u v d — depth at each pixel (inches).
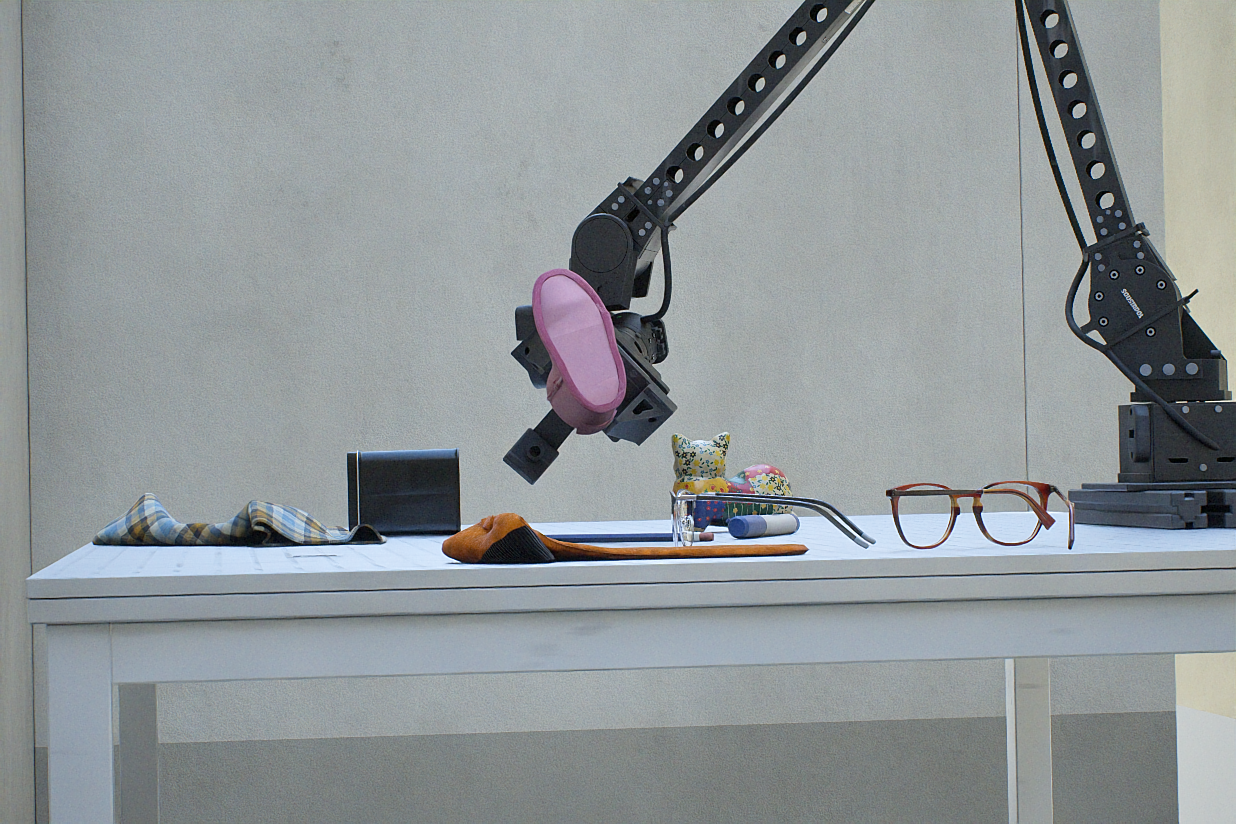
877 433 207.25
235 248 202.01
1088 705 208.75
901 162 207.81
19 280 193.26
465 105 204.12
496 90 204.40
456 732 203.26
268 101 202.47
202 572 77.04
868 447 207.15
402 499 111.66
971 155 208.43
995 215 208.57
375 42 203.44
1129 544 84.29
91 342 200.71
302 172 202.67
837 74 207.36
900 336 207.57
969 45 208.56
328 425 202.57
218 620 76.20
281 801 201.71
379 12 203.51
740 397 206.10
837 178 207.23
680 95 205.97
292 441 202.25
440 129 203.88
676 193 109.15
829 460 206.79
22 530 191.51
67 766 75.67
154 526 104.60
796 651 77.92
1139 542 85.86
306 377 202.44
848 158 207.35
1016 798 131.14
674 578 77.14
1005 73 208.84
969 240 208.31
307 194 202.68
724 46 206.41
